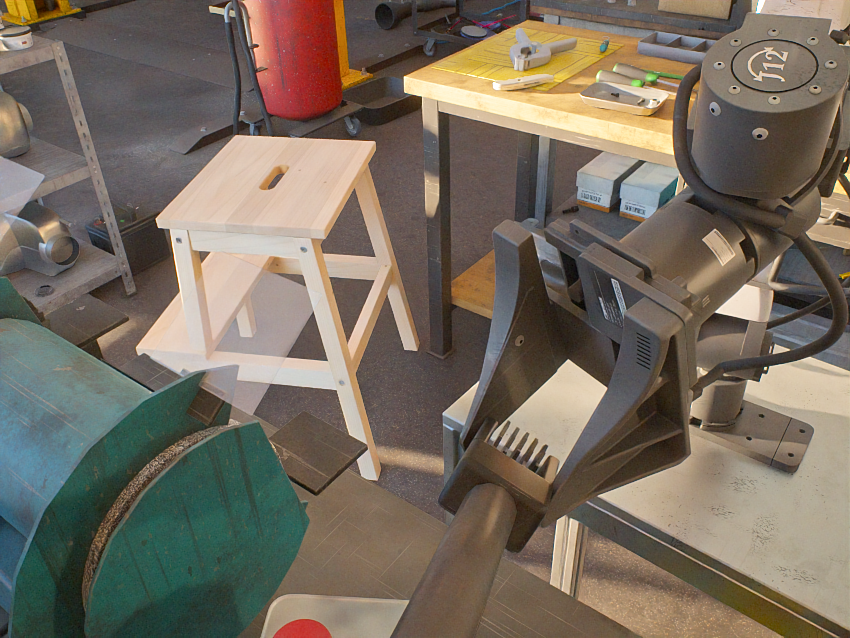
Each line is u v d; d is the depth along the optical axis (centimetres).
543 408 83.5
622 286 33.0
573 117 163.6
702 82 33.3
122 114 409.8
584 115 162.3
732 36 34.1
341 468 55.3
